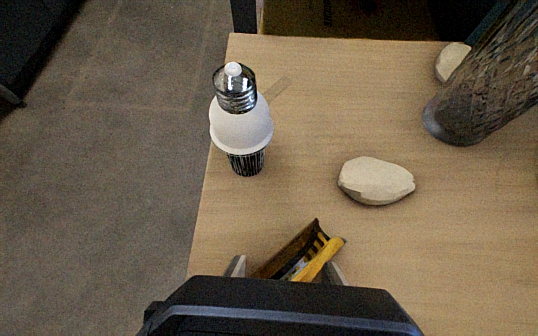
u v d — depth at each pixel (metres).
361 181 0.211
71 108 1.317
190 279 0.114
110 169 1.168
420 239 0.217
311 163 0.247
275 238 0.210
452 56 0.293
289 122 0.269
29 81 1.383
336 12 0.512
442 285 0.201
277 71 0.305
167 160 1.204
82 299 0.927
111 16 1.675
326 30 0.484
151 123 1.300
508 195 0.241
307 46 0.330
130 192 1.120
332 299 0.105
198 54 1.562
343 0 0.532
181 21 1.700
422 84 0.306
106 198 1.102
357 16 0.509
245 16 0.372
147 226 1.054
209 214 0.217
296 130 0.265
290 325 0.092
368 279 0.199
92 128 1.267
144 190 1.127
